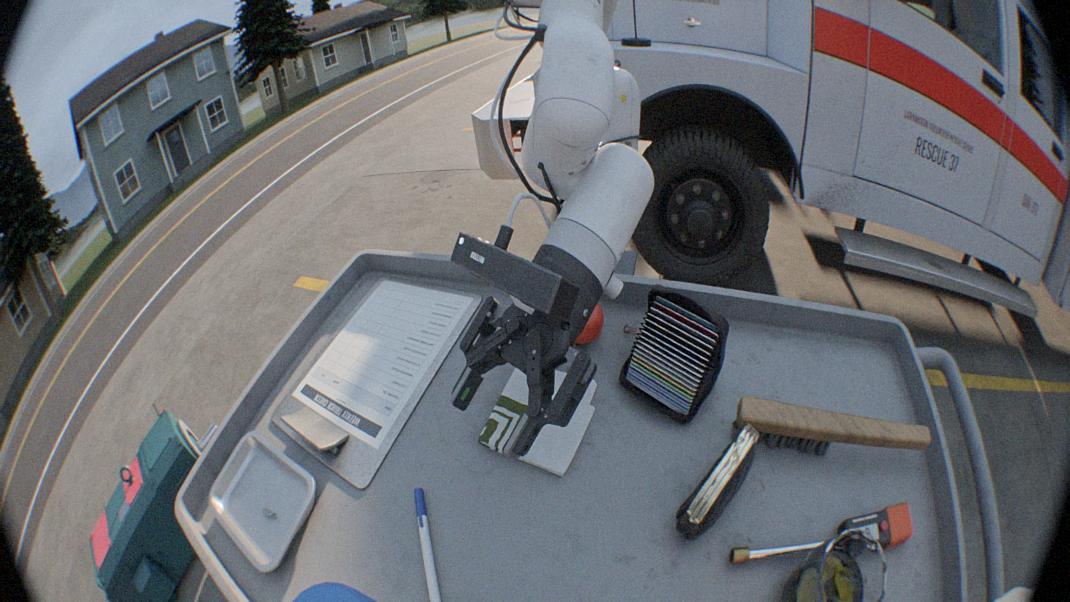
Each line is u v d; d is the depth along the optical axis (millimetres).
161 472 786
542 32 326
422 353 509
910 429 239
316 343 558
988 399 704
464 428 419
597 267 343
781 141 1403
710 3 1230
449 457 392
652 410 401
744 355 431
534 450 380
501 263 296
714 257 1655
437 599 271
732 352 438
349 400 459
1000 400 637
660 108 1774
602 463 366
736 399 388
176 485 838
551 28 321
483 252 311
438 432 418
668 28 1379
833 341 410
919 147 836
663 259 1717
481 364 377
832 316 402
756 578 241
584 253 338
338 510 347
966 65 461
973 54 398
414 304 590
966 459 628
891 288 1479
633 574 277
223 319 2161
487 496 355
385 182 3402
